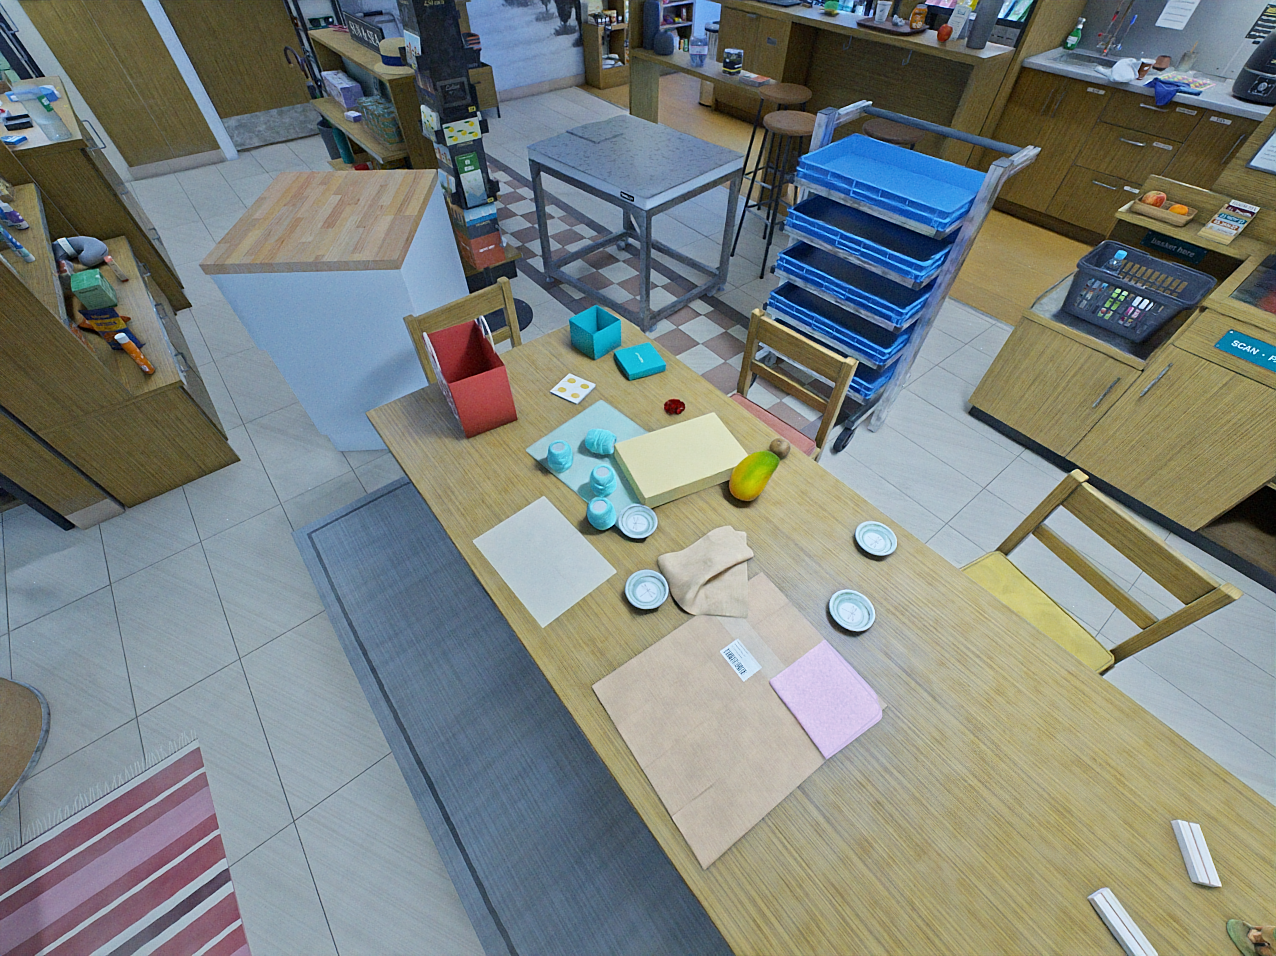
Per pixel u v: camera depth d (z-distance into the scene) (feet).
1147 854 2.987
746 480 4.342
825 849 2.985
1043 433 7.880
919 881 2.898
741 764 3.242
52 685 5.926
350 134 9.243
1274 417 5.876
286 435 8.403
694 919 4.693
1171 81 10.641
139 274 8.528
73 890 4.775
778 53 15.718
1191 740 5.691
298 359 6.866
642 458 4.609
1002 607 3.938
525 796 5.281
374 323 6.545
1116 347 6.727
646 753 3.275
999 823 3.073
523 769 5.431
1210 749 5.637
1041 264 12.042
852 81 11.435
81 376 6.258
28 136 8.426
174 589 6.688
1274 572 6.586
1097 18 12.031
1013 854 2.980
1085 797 3.161
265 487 7.736
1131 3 11.340
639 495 4.467
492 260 9.376
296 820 5.145
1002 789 3.183
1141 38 11.667
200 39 13.890
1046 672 3.634
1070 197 12.403
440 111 7.446
